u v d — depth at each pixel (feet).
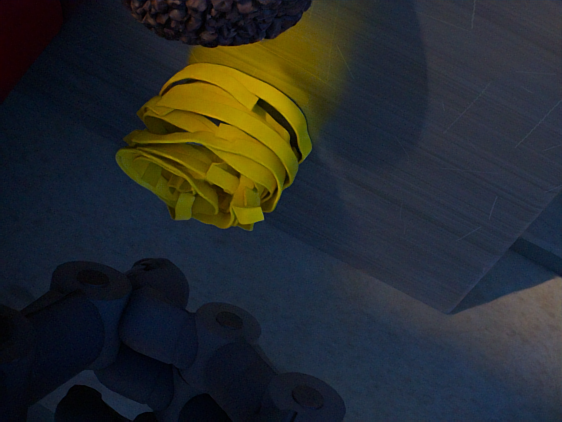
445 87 0.648
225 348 0.492
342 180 0.919
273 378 0.474
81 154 1.208
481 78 0.613
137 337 0.492
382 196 0.908
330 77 0.718
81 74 0.994
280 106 0.784
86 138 1.220
